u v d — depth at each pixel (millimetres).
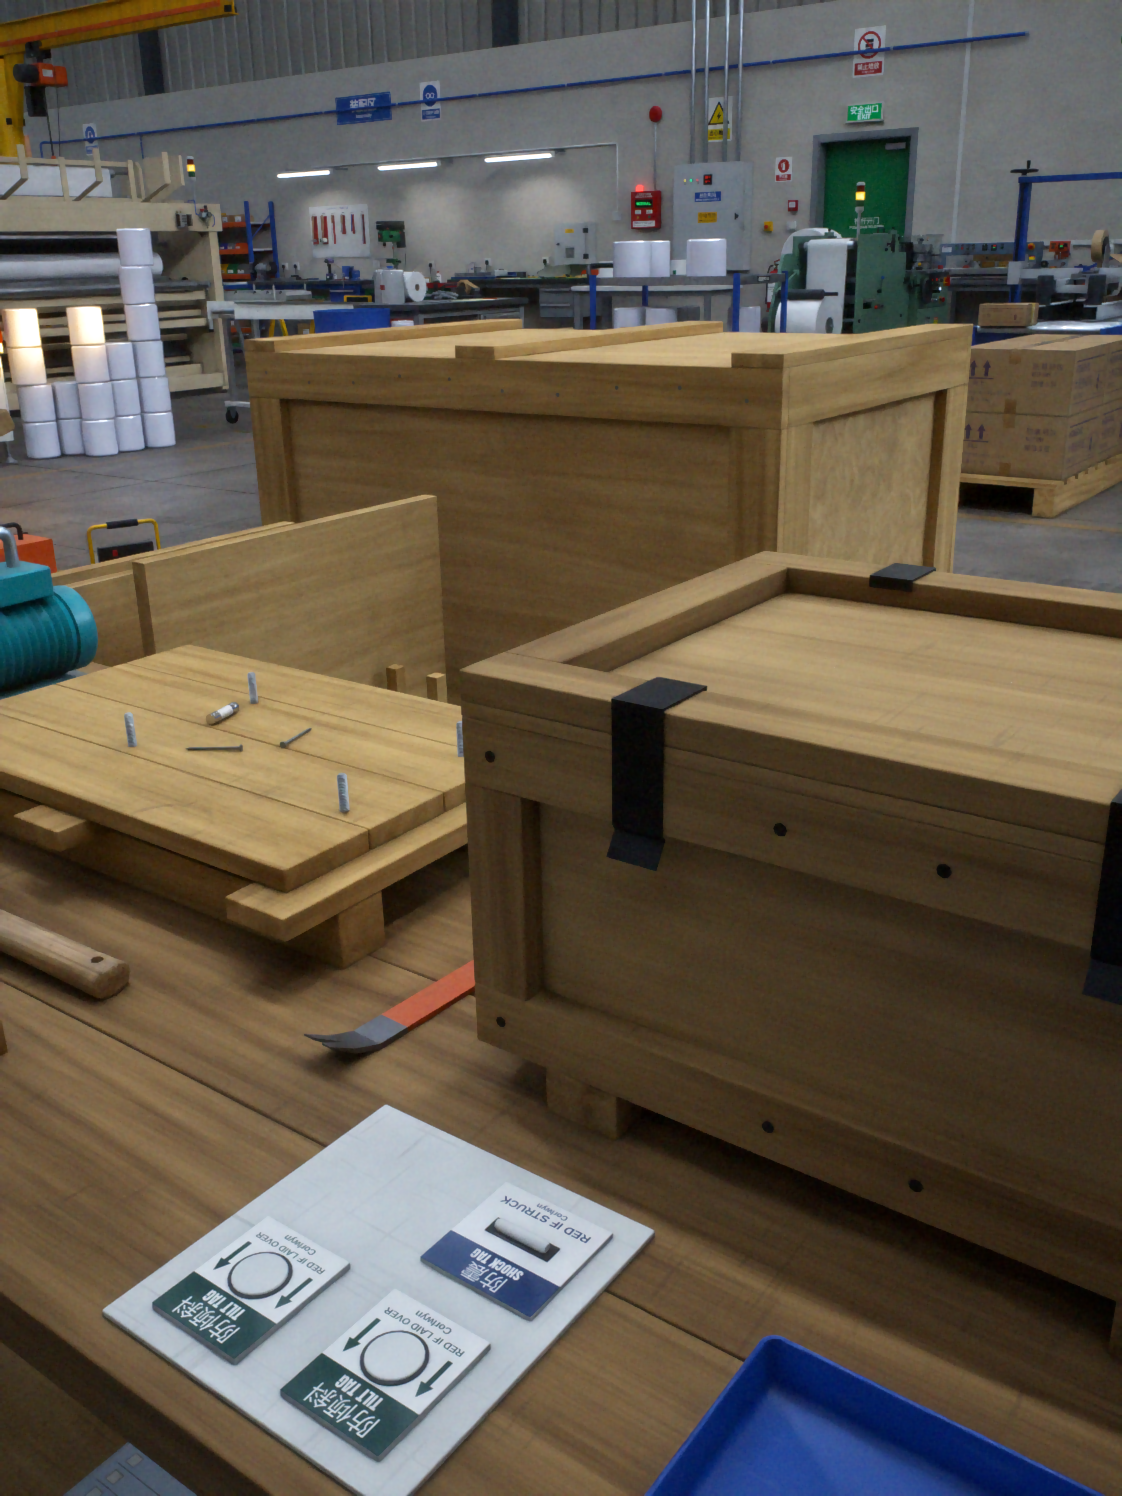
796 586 934
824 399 2103
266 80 16316
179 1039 864
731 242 13100
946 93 11692
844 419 2228
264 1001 906
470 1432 569
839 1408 567
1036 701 702
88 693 1303
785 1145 681
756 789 627
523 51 14074
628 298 14192
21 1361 1152
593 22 13681
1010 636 819
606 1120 755
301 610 1941
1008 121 11459
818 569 923
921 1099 644
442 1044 852
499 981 774
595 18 13655
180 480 7072
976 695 714
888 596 894
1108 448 6096
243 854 939
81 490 6834
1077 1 10885
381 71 15247
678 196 13294
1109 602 821
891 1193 649
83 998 915
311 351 2586
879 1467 546
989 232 11818
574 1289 642
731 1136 701
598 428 2225
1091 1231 589
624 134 13658
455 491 2454
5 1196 722
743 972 687
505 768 721
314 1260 659
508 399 2292
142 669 1373
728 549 2119
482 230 15058
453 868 1096
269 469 2706
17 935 951
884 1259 662
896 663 772
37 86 13140
